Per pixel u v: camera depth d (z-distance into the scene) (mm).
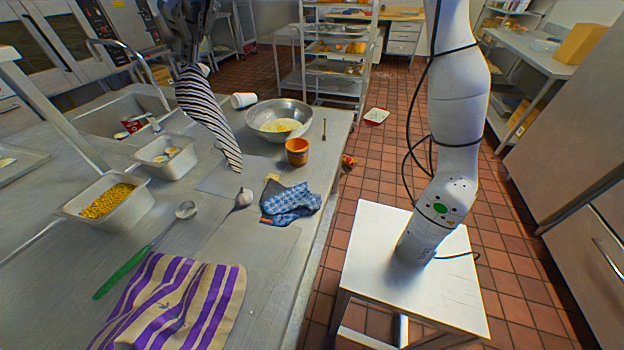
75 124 1095
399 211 775
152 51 2930
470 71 319
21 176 772
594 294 1054
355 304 1248
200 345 419
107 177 640
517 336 1134
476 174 437
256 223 630
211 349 414
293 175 780
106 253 562
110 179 648
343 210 1744
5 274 521
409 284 592
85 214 578
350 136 2539
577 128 1301
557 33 2530
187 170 785
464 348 1098
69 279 513
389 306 573
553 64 1747
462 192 417
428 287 586
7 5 1568
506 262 1427
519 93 2705
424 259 592
